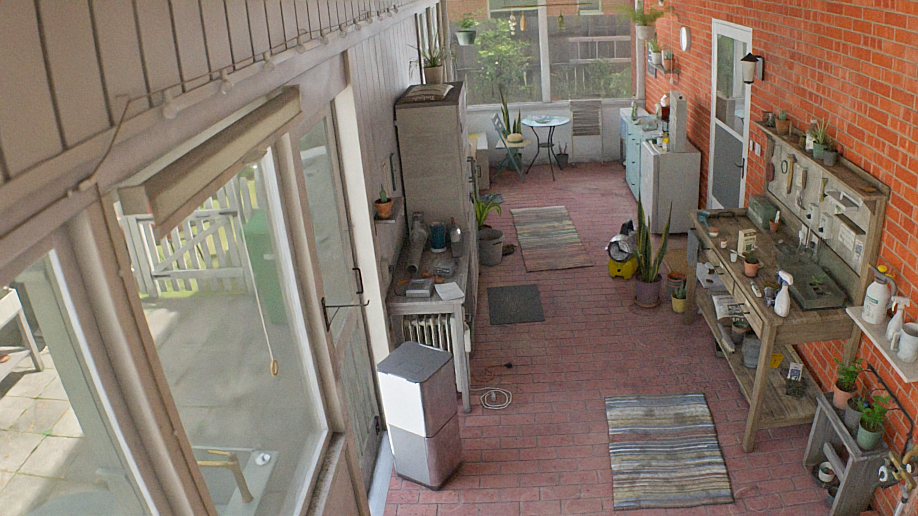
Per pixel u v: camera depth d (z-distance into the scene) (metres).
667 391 3.974
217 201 1.741
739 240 3.693
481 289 5.477
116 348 1.113
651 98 7.827
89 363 1.070
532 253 6.044
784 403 3.359
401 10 4.312
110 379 1.118
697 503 3.063
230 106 1.629
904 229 2.578
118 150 1.105
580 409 3.905
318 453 2.400
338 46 2.781
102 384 1.090
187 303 1.537
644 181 6.316
